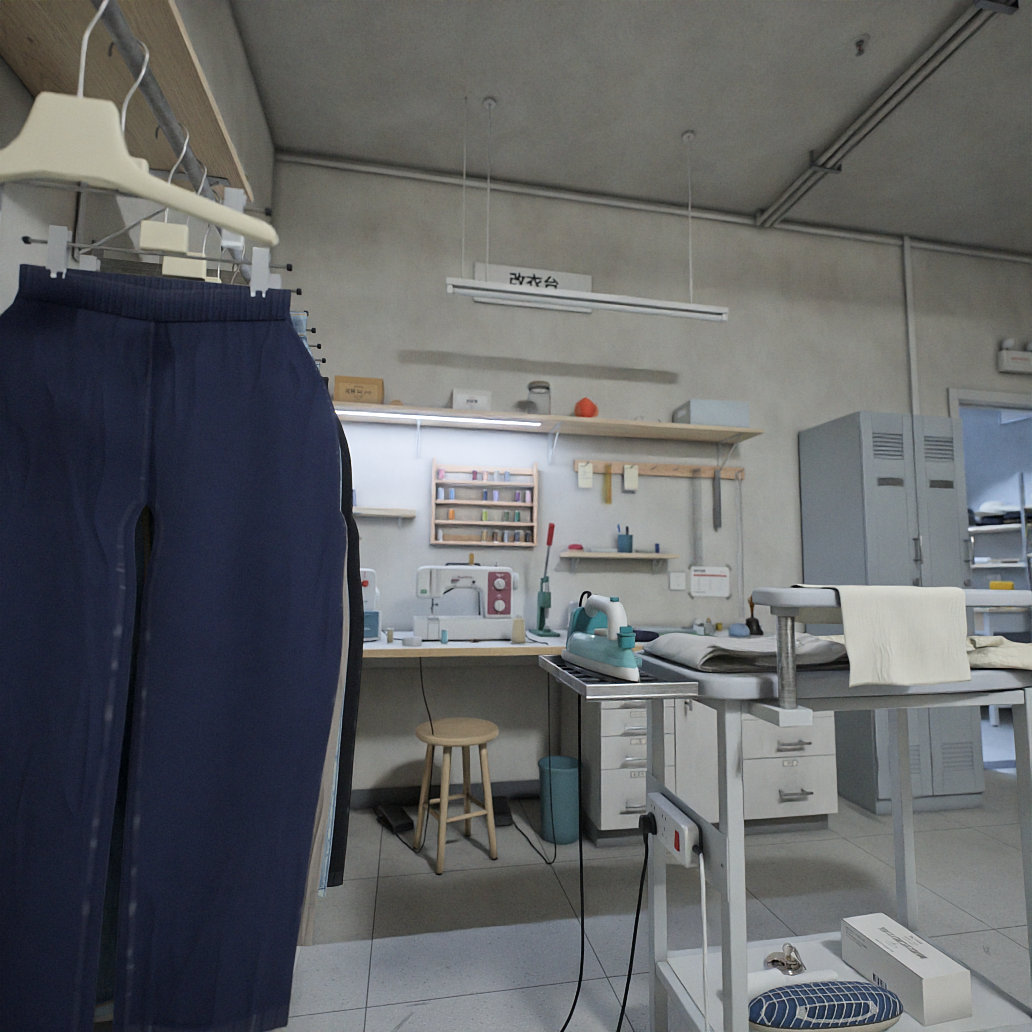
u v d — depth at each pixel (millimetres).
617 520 2880
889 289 3323
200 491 788
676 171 2846
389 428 2709
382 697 2592
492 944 1615
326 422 840
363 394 2488
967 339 3395
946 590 942
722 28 2100
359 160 2796
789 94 2384
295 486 812
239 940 745
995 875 2024
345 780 1147
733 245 3154
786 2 2002
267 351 833
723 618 2939
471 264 2860
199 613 776
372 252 2772
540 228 2948
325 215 2746
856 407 3206
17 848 712
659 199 3060
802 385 3154
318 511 825
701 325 3071
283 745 778
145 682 759
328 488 835
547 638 2422
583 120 2533
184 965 740
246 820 761
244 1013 746
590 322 2952
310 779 795
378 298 2757
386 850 2153
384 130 2604
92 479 763
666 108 2463
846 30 2102
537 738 2705
